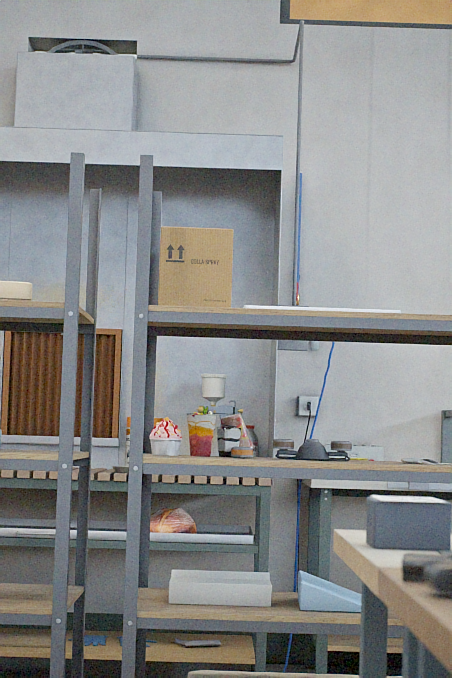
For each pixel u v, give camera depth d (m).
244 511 6.079
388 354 6.132
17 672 5.627
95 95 5.949
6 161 5.926
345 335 4.106
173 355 5.874
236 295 5.894
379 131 6.201
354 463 3.591
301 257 6.159
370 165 6.190
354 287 6.152
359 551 2.043
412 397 6.120
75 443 5.793
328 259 6.159
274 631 3.525
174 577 3.812
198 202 5.920
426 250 6.166
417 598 1.463
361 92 6.213
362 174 6.187
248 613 3.554
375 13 6.348
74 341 3.567
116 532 5.225
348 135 6.199
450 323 3.583
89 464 4.058
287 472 3.553
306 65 6.219
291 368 6.125
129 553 3.530
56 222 5.909
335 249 6.163
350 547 2.181
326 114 6.205
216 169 5.931
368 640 2.395
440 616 1.320
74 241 3.585
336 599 3.631
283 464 3.554
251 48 6.223
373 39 6.230
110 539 5.223
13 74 6.206
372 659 2.393
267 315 3.580
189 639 5.622
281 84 6.212
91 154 5.355
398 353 6.133
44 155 5.353
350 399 6.117
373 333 4.108
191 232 3.724
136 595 3.523
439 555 1.624
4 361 5.821
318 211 6.174
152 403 4.103
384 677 2.391
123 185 5.923
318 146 6.194
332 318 3.581
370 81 6.217
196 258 3.720
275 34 6.228
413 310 6.147
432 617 1.343
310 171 6.186
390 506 2.085
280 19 6.314
